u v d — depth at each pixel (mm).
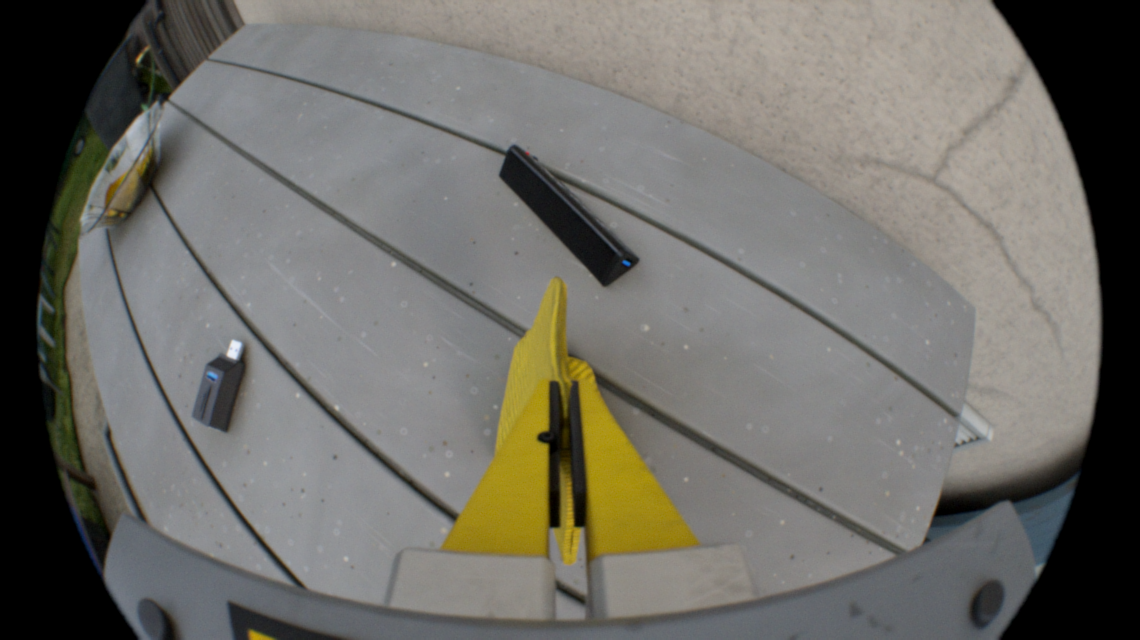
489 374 261
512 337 269
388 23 508
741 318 269
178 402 257
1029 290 251
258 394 260
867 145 304
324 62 410
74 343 1006
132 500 242
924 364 250
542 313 183
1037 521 313
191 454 242
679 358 261
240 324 281
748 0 262
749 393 251
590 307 275
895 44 208
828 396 247
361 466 241
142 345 286
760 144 387
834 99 291
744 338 264
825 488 226
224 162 358
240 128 379
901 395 243
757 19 273
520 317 274
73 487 694
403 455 244
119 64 895
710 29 308
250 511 228
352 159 336
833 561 208
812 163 364
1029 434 354
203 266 315
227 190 339
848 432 237
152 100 1351
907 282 275
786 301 273
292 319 280
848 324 264
